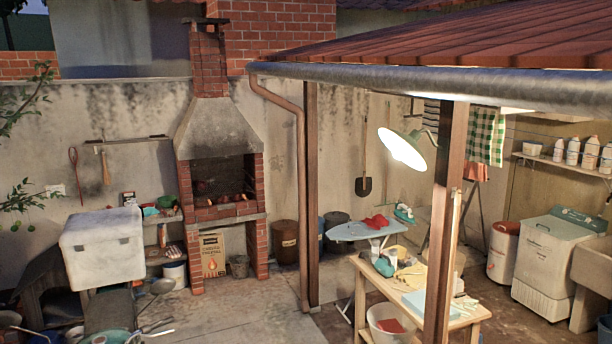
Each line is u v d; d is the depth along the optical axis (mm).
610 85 812
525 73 1000
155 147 4202
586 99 853
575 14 1768
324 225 5238
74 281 2686
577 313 3558
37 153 3822
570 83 885
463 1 4443
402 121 5280
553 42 1192
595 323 3415
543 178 4174
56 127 3825
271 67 2782
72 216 2902
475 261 4847
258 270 4452
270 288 4327
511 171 4526
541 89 943
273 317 3851
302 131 3401
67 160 3930
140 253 2803
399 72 1448
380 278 2926
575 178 3866
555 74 930
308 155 3459
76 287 2702
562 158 3961
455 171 1887
